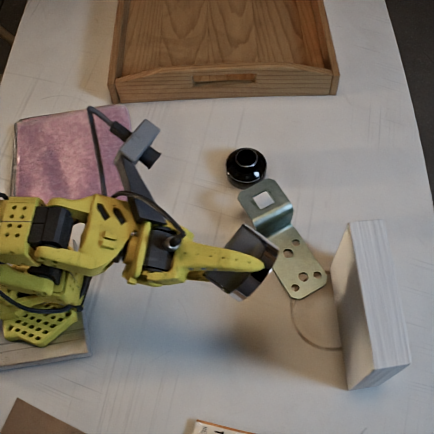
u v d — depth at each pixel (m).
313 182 0.700
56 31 0.838
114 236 0.438
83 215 0.452
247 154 0.677
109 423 0.578
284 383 0.592
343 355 0.600
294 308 0.630
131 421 0.578
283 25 0.810
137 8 0.839
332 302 0.631
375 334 0.487
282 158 0.716
